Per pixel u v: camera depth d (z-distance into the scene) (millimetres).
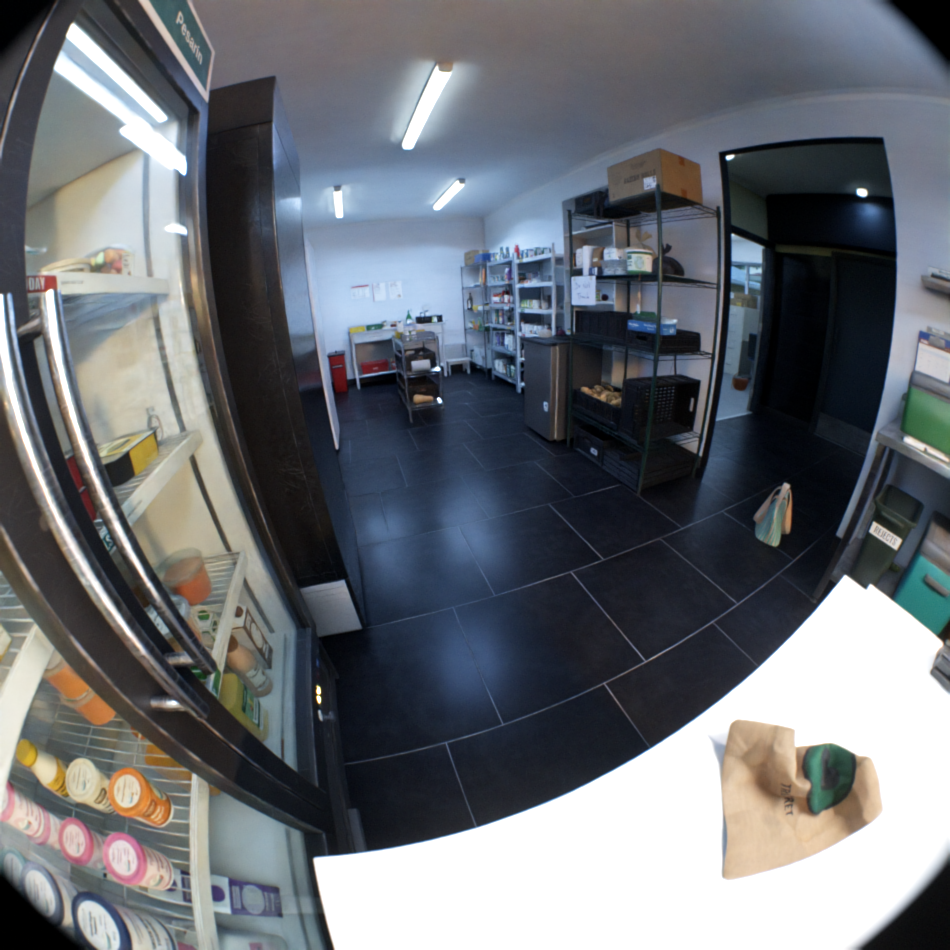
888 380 1028
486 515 2195
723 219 1743
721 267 1912
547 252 3581
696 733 255
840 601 340
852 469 2262
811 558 1469
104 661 184
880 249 1534
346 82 1264
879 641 253
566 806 218
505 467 2765
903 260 732
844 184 1469
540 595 1573
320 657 1059
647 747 867
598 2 628
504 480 2580
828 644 290
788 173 1804
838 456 2518
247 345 837
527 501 2309
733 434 3130
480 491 2460
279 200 763
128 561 222
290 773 451
